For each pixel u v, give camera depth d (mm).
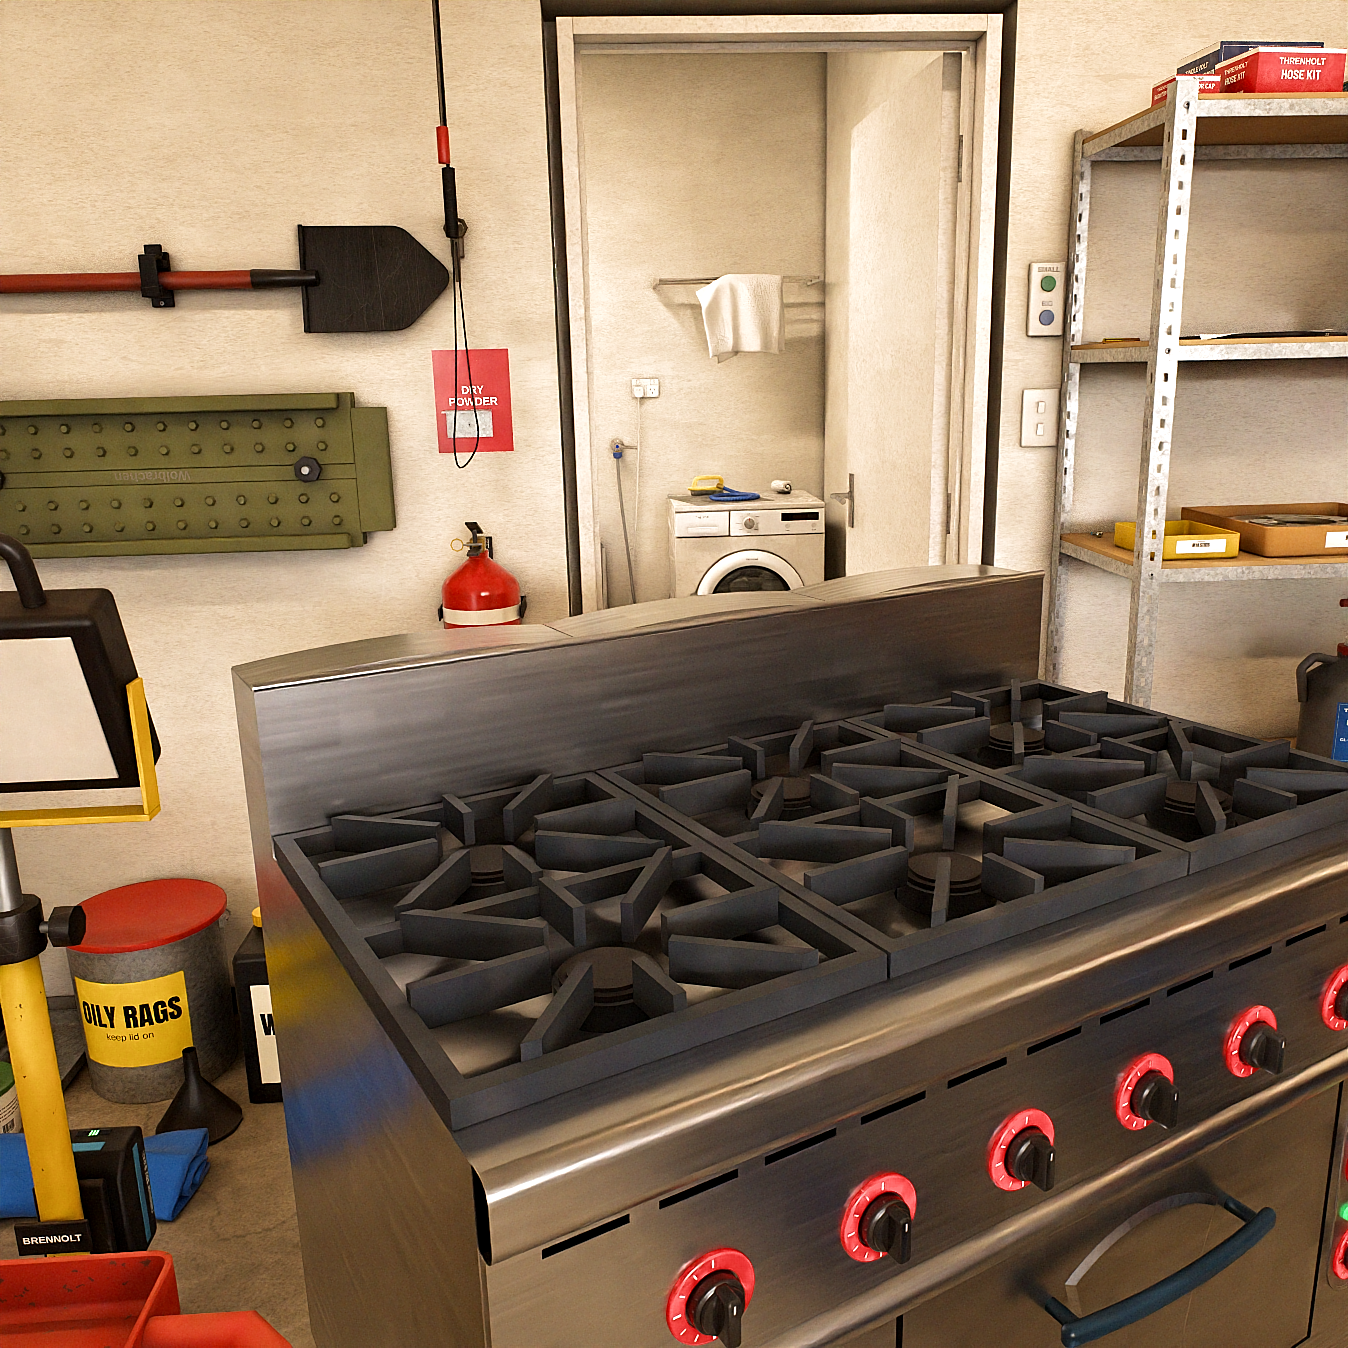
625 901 1101
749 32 2213
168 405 2230
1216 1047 1217
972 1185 1060
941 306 2493
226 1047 2413
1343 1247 1466
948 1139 1030
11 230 2215
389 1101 989
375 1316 1187
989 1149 1062
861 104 4217
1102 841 1290
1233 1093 1252
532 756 1465
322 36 2169
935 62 2420
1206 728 1623
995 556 2490
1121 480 2467
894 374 2823
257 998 2243
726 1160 882
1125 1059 1140
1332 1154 1420
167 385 2300
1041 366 2399
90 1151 1048
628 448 5045
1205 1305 1336
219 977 2377
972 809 1496
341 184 2232
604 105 4800
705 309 4691
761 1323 958
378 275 2259
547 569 2436
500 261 2284
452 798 1381
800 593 1754
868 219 2990
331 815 1349
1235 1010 1222
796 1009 981
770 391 5121
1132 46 2262
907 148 2636
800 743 1552
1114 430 2441
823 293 5035
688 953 1022
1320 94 1898
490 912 1136
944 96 2392
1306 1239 1426
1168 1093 1131
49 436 2254
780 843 1282
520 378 2339
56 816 914
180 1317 624
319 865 1200
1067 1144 1120
